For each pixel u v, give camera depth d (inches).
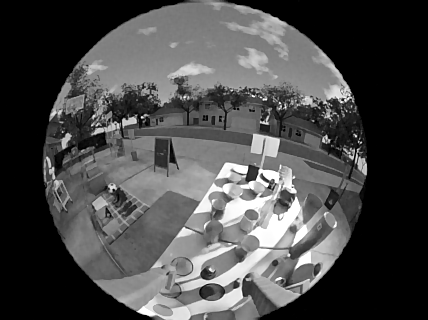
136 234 34.86
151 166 104.83
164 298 3.35
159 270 3.52
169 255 11.44
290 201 18.98
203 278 8.11
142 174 88.18
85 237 14.71
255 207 22.04
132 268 17.54
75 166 83.46
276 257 9.38
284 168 16.58
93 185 46.65
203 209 22.05
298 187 70.58
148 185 73.70
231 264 10.31
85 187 51.10
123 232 32.93
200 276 8.48
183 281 7.35
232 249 12.99
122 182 72.38
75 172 66.91
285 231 13.98
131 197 57.86
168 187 73.89
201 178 87.75
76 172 67.84
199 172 97.23
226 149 172.28
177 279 7.54
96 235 21.92
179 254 11.93
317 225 6.01
